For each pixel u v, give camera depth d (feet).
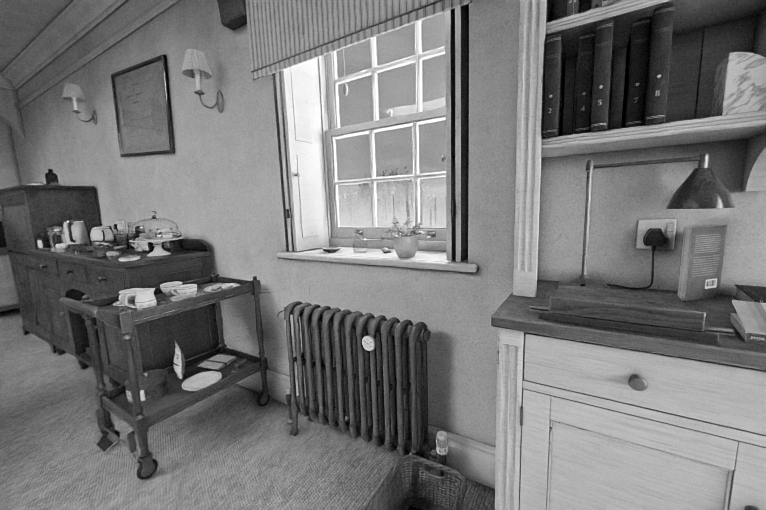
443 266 4.213
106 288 6.380
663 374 2.143
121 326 4.312
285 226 5.841
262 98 5.646
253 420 5.929
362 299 5.128
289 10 4.808
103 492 4.496
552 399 2.528
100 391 5.221
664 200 3.077
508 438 2.757
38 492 4.533
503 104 3.680
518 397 2.663
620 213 3.266
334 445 5.235
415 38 5.277
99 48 8.318
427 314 4.564
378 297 4.961
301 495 4.342
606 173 3.279
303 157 5.727
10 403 6.747
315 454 5.057
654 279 3.199
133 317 4.442
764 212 2.753
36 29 9.195
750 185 2.695
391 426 4.665
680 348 2.021
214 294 5.389
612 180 3.261
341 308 5.383
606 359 2.300
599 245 3.396
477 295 4.151
